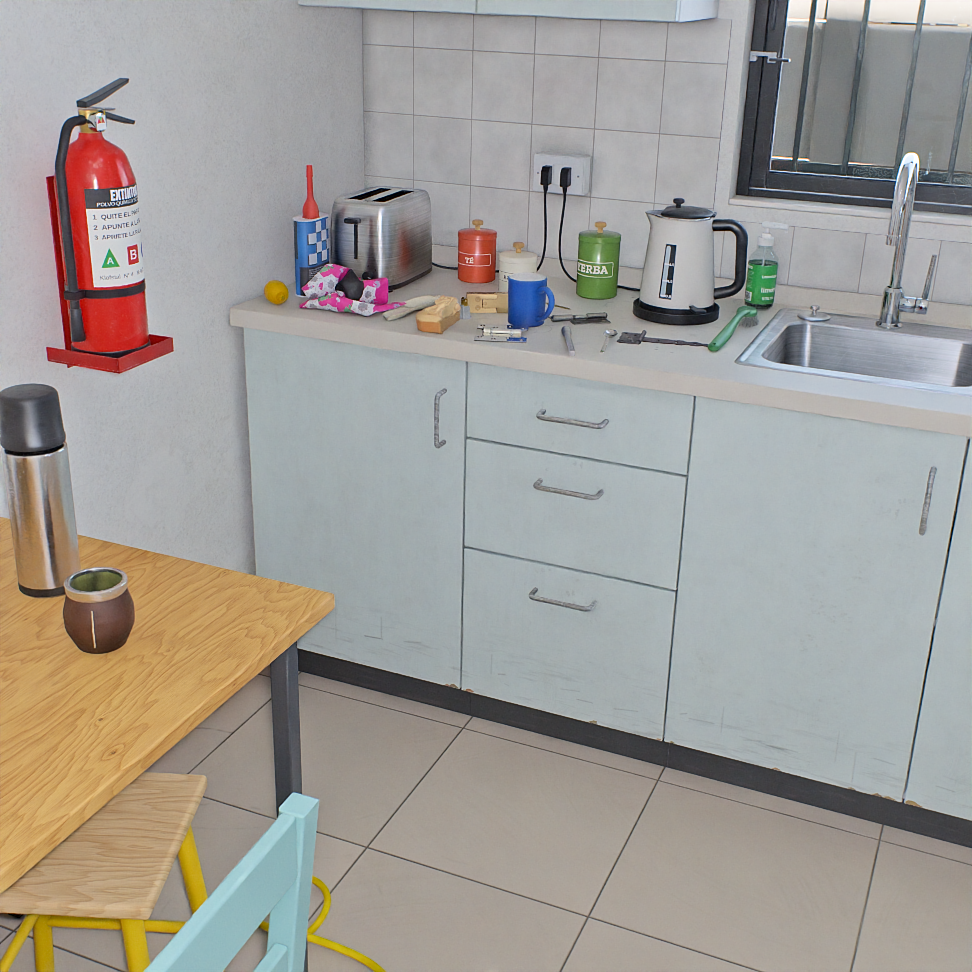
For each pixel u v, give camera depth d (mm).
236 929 1076
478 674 2737
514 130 2894
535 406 2456
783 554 2357
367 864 2388
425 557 2685
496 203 2973
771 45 2683
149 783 1864
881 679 2366
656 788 2629
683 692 2547
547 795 2597
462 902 2299
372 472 2663
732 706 2513
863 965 2184
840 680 2400
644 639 2540
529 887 2340
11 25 1980
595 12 2421
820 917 2289
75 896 1641
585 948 2200
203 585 1800
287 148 2755
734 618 2444
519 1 2472
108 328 2126
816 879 2383
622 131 2796
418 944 2199
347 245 2760
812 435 2256
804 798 2590
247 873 1079
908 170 2352
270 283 2653
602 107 2796
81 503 2326
